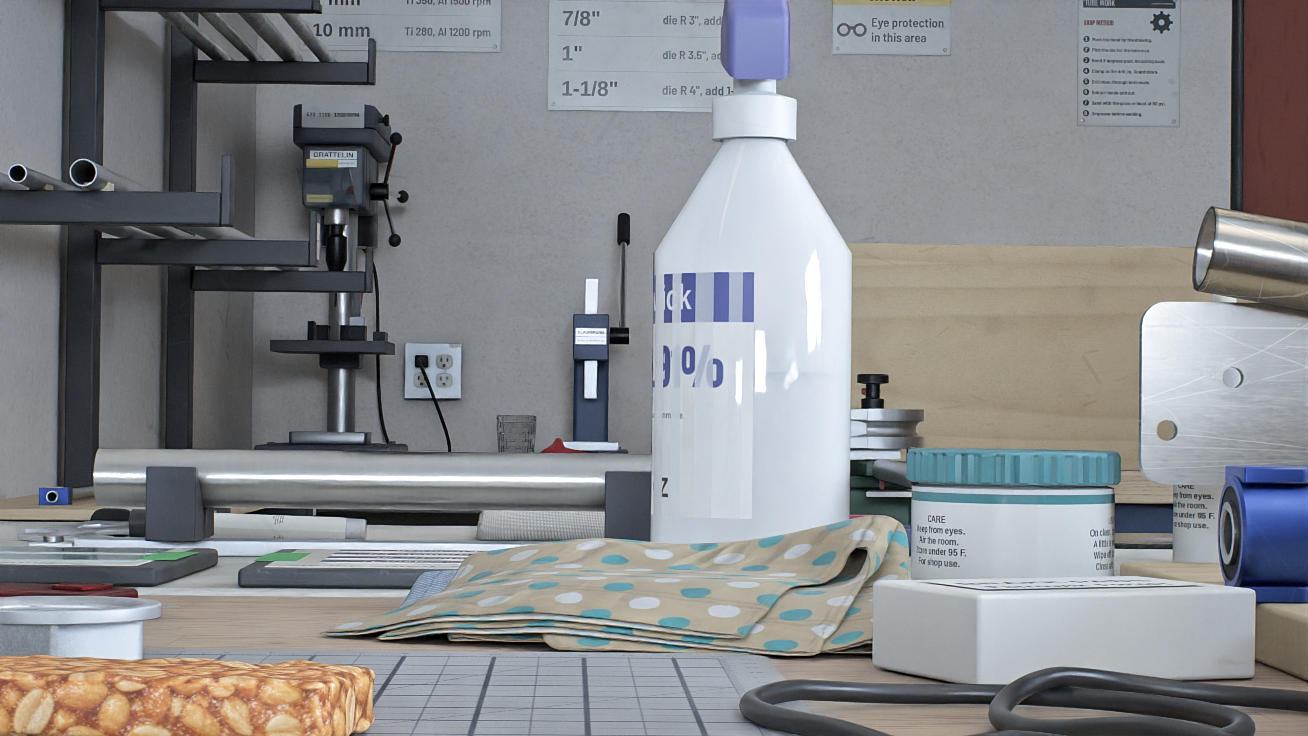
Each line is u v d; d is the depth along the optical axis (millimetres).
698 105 5523
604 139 5523
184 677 542
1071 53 5538
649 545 926
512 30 5525
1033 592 711
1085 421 3521
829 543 896
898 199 5528
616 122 5524
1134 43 5538
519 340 5514
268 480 1278
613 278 5518
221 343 5069
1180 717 631
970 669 703
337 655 747
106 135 3912
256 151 5514
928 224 5528
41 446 3495
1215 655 730
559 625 805
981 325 3522
